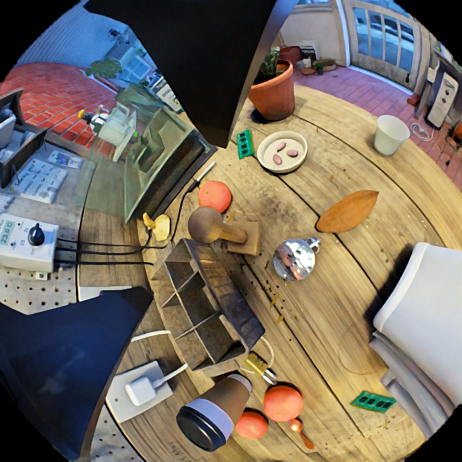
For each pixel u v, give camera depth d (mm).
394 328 66
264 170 202
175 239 273
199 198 206
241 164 225
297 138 171
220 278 178
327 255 145
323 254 147
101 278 212
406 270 80
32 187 134
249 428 102
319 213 156
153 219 325
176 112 439
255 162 212
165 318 179
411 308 62
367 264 120
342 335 117
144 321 231
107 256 252
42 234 115
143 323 227
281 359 143
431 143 435
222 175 241
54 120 251
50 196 178
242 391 128
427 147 468
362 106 788
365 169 131
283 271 153
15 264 67
